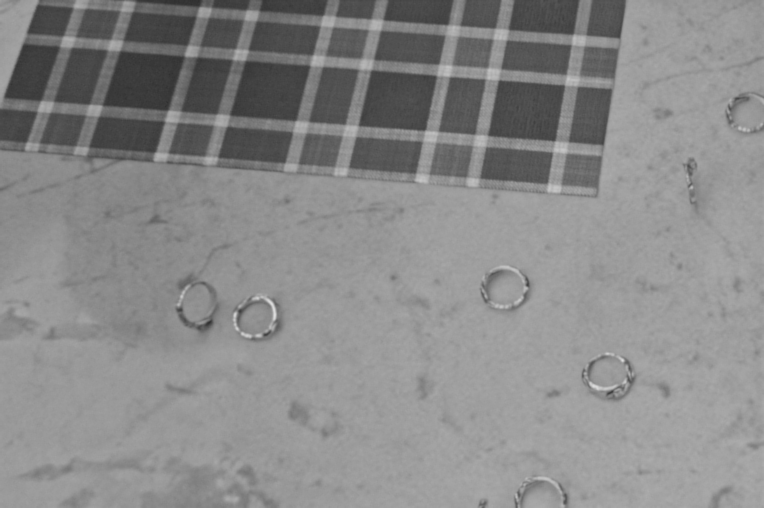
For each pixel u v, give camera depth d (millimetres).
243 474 753
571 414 765
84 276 801
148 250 808
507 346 782
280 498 747
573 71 853
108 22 870
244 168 828
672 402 768
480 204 818
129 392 772
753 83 851
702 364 777
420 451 757
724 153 831
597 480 750
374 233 811
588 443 759
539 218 814
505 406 768
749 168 827
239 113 843
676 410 766
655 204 818
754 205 817
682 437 760
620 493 747
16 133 838
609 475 751
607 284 797
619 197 820
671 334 784
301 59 858
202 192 823
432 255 805
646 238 809
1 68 859
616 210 816
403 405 768
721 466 753
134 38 865
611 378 774
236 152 832
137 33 866
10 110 845
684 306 791
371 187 824
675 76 853
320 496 748
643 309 791
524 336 784
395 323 788
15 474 754
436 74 853
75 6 875
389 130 837
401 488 749
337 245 808
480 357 779
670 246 807
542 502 746
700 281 797
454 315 790
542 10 871
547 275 800
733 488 748
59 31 867
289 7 874
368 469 754
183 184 825
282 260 805
